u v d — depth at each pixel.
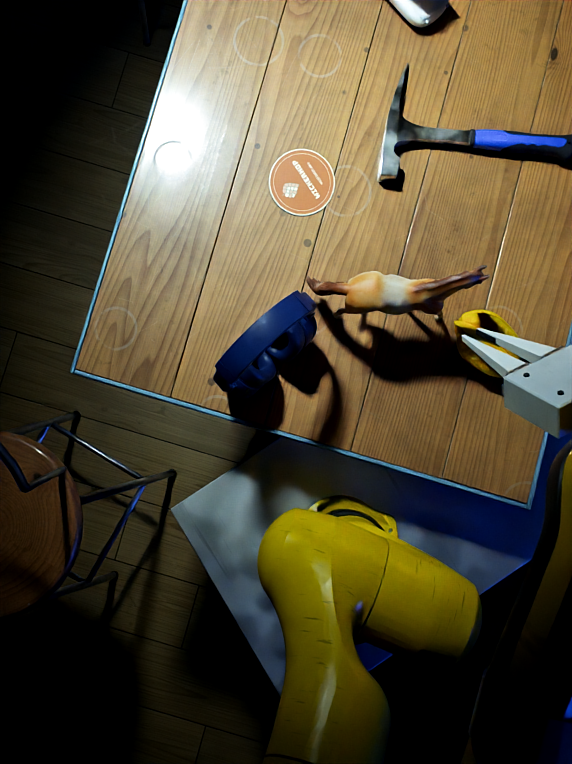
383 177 1.015
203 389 1.001
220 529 1.093
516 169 1.041
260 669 1.989
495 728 0.446
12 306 2.057
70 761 1.955
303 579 0.706
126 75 2.125
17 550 1.262
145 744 1.964
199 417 2.044
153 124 1.033
